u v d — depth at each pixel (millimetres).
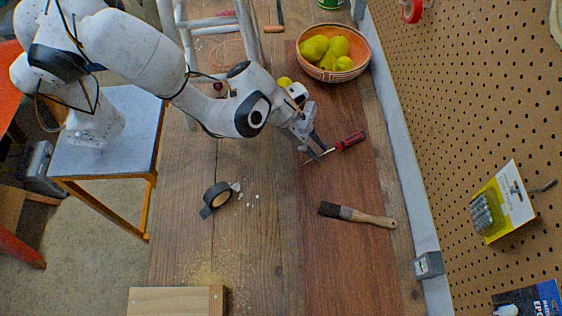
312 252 838
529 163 393
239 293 790
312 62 1157
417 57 734
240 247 850
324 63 1077
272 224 881
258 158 985
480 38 482
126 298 1600
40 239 1754
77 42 480
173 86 582
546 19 335
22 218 1820
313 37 1112
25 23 503
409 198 890
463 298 567
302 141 861
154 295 770
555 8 248
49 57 476
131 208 1859
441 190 659
